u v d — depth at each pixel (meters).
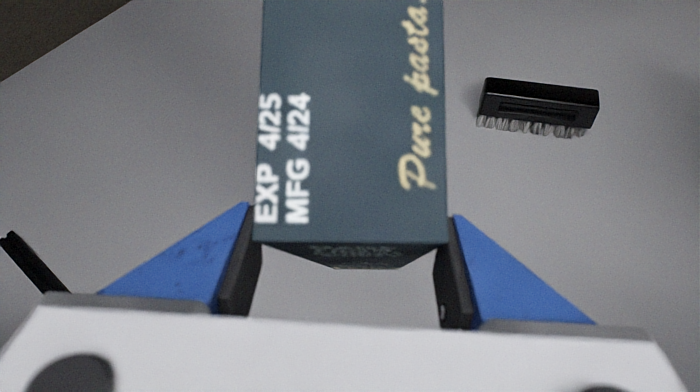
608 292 0.551
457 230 0.094
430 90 0.095
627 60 0.743
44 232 0.622
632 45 0.760
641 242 0.582
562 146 0.662
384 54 0.097
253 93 0.737
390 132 0.094
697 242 0.579
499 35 0.783
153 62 0.782
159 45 0.803
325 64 0.097
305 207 0.092
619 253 0.576
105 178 0.664
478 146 0.667
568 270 0.567
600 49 0.758
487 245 0.091
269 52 0.098
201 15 0.840
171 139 0.696
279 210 0.092
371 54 0.097
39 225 0.628
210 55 0.785
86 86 0.760
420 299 0.556
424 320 0.543
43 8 1.608
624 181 0.628
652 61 0.740
